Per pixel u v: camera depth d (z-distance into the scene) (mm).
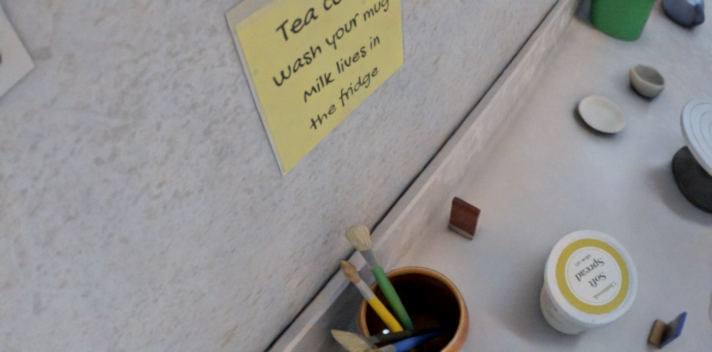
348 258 452
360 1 270
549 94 714
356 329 381
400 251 519
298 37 241
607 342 434
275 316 376
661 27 851
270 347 389
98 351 208
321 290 424
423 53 381
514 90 646
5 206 132
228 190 254
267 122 256
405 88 384
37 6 113
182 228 234
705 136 486
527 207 573
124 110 170
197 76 197
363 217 436
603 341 436
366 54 306
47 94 133
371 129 367
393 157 429
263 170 274
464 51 460
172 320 258
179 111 197
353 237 360
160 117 189
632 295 388
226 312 308
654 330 422
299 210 331
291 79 254
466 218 526
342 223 403
